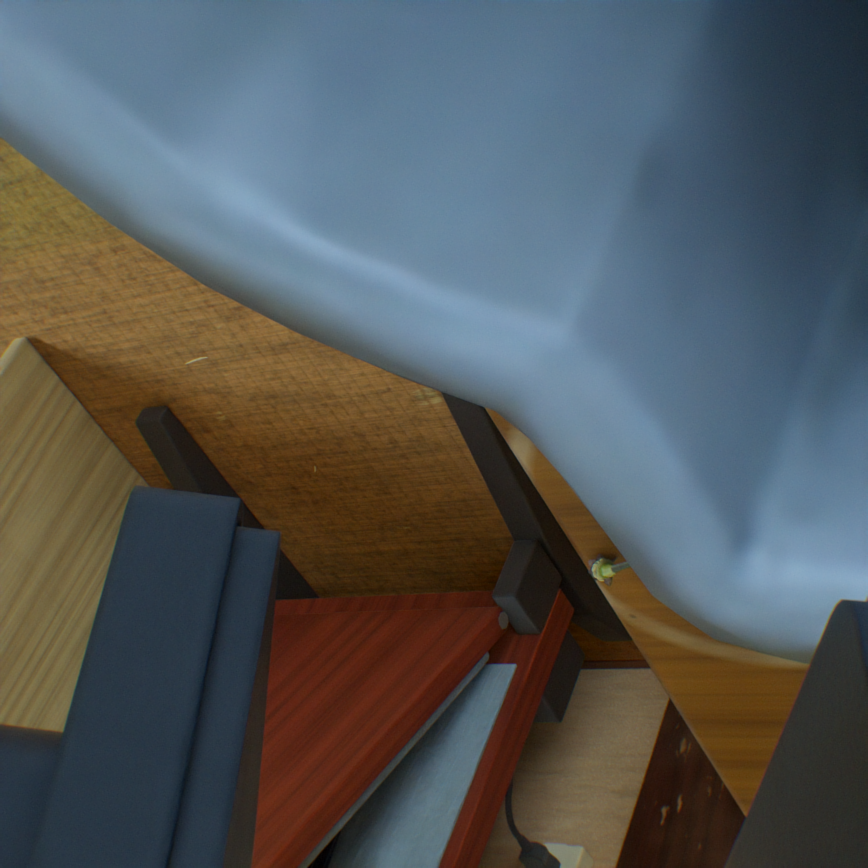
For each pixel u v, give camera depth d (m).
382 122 0.093
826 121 0.109
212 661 0.070
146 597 0.071
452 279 0.089
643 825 1.414
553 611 1.390
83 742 0.064
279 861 1.095
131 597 0.071
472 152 0.094
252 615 0.072
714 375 0.096
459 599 1.453
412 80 0.095
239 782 0.068
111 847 0.061
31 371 1.504
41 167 0.089
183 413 1.510
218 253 0.089
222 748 0.066
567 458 0.092
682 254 0.095
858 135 0.112
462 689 1.309
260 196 0.089
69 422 1.537
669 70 0.098
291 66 0.093
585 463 0.092
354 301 0.089
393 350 0.090
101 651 0.068
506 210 0.092
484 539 1.495
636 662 1.559
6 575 1.457
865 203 0.111
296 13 0.094
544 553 1.386
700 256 0.097
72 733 0.065
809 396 0.103
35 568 1.486
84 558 1.537
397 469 1.461
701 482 0.095
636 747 1.497
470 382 0.090
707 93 0.099
